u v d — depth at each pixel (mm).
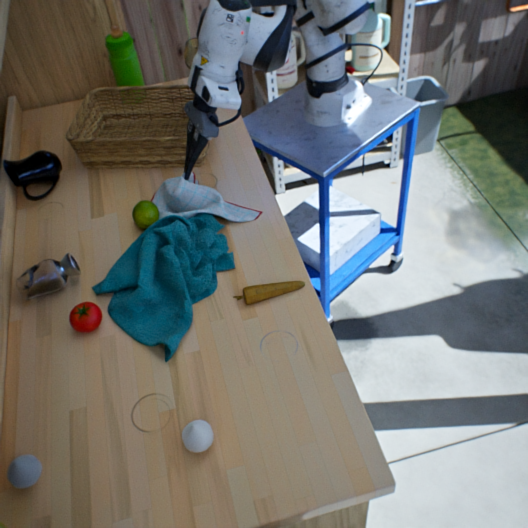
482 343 2068
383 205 2605
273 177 2805
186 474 875
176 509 840
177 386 981
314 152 1660
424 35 2721
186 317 1052
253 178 1346
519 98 3011
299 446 890
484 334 2093
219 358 1013
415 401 1935
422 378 1991
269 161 2734
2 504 866
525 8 2710
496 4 2701
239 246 1197
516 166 2677
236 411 940
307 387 959
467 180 2674
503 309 2161
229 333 1048
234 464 879
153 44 2429
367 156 2696
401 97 1817
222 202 1236
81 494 867
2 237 1202
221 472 872
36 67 1579
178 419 938
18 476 839
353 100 1765
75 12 1506
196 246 1140
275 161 2575
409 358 2050
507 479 1736
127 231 1257
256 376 982
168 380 990
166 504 846
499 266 2306
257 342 1029
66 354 1046
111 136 1503
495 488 1721
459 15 2693
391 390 1970
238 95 1101
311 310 1068
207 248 1116
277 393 956
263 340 1031
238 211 1266
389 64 2508
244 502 839
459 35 2768
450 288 2250
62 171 1426
